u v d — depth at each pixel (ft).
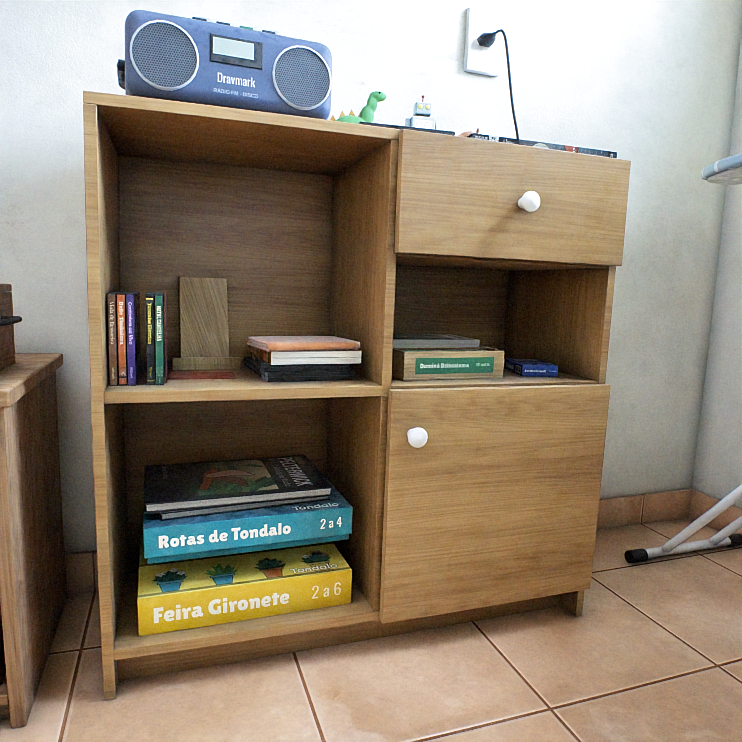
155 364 2.715
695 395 4.916
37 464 2.764
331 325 3.686
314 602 2.979
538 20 3.942
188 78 2.375
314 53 2.548
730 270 4.676
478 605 3.127
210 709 2.579
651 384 4.738
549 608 3.525
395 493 2.863
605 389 3.190
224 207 3.409
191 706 2.592
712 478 4.861
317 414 3.783
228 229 3.435
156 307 2.574
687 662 3.025
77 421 3.374
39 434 2.818
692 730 2.537
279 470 3.248
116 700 2.605
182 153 3.087
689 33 4.361
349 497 3.359
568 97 4.103
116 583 2.790
